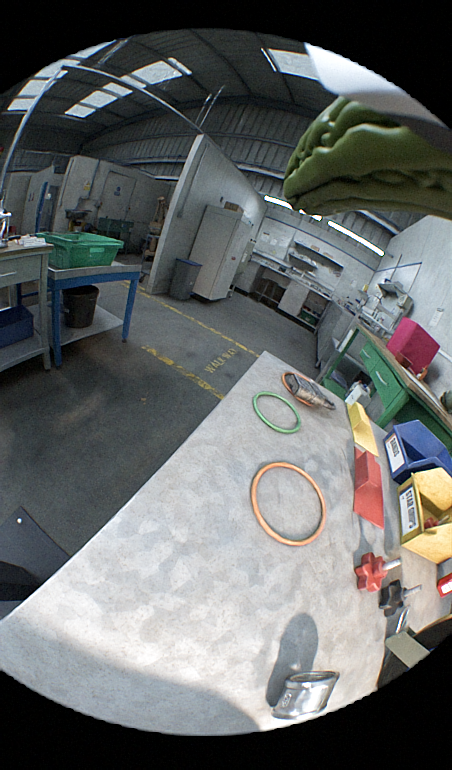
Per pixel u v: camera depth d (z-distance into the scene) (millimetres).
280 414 283
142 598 86
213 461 192
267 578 115
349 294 4187
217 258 2874
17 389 990
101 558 99
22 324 978
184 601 92
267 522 156
